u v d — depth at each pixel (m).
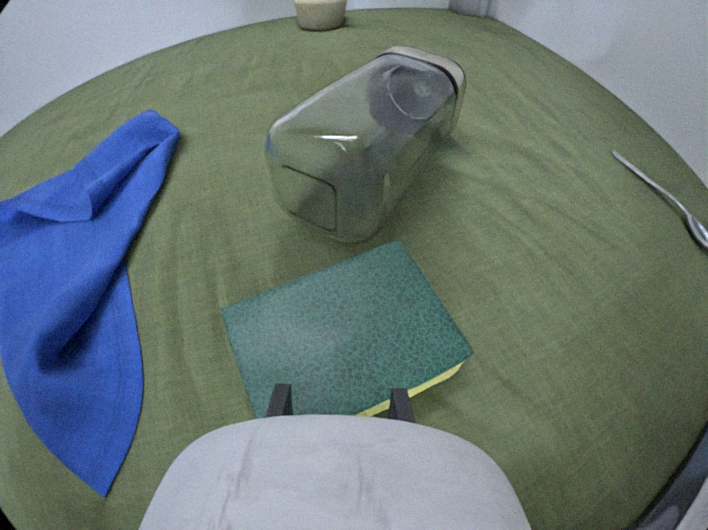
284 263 0.163
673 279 0.165
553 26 0.368
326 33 0.350
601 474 0.104
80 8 0.231
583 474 0.106
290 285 0.129
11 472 0.075
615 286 0.161
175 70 0.300
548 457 0.112
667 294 0.158
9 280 0.130
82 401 0.101
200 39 0.360
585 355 0.138
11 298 0.126
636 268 0.169
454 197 0.192
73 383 0.102
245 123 0.231
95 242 0.160
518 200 0.194
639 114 0.306
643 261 0.172
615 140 0.255
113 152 0.189
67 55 0.273
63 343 0.114
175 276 0.156
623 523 0.087
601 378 0.131
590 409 0.123
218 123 0.232
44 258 0.148
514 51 0.361
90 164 0.184
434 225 0.179
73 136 0.237
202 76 0.284
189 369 0.130
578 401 0.125
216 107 0.246
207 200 0.185
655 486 0.094
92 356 0.125
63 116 0.267
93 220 0.171
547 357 0.138
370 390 0.108
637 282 0.163
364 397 0.106
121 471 0.100
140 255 0.162
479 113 0.250
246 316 0.121
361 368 0.112
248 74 0.281
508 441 0.117
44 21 0.202
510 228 0.181
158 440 0.111
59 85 0.298
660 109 0.271
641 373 0.131
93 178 0.182
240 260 0.163
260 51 0.317
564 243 0.177
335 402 0.105
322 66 0.289
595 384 0.130
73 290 0.123
